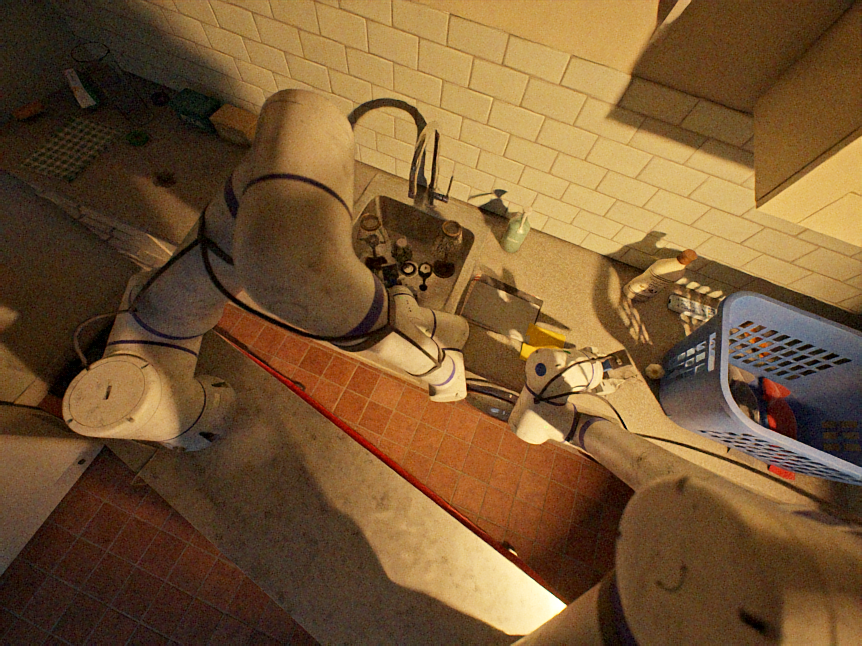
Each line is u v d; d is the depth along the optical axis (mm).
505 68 791
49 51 1220
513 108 862
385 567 760
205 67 1151
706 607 174
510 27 725
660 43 650
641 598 215
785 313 834
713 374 779
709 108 704
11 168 1101
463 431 1772
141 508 1509
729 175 799
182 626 1362
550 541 1603
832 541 181
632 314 1093
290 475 816
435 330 826
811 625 148
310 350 1873
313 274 306
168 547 1461
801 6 549
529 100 830
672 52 658
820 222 526
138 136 1205
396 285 878
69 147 1150
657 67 686
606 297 1110
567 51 722
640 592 217
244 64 1074
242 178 370
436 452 1720
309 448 845
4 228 1292
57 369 1659
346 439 861
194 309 587
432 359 576
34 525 1389
